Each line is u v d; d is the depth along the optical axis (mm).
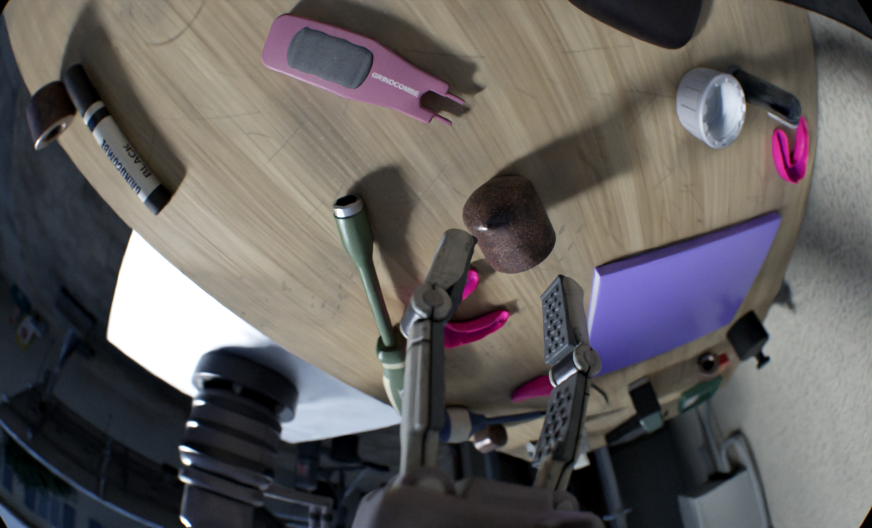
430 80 111
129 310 338
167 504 1427
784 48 65
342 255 180
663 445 1657
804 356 213
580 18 95
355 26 99
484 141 137
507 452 525
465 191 155
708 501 426
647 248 185
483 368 276
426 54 109
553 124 131
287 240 170
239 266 182
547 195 158
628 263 187
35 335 1462
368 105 123
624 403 405
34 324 1335
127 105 97
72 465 713
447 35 104
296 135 129
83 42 55
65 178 689
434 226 169
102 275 1129
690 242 179
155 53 84
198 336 376
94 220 884
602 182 152
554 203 161
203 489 263
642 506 1432
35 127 50
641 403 317
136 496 1137
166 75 94
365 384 291
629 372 321
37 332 1379
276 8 87
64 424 948
